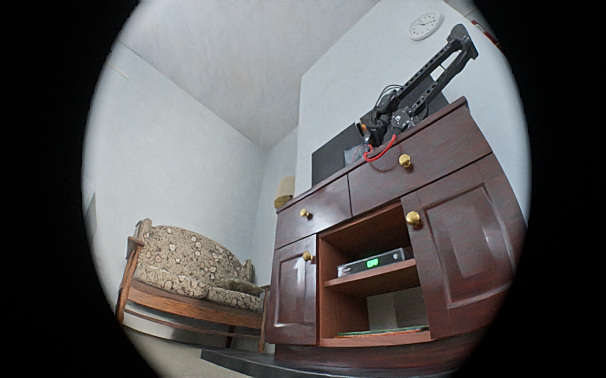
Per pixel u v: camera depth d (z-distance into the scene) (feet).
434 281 1.406
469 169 1.530
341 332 2.199
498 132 2.510
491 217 1.300
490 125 2.634
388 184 2.058
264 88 9.503
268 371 1.755
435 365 1.230
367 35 6.345
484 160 1.462
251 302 5.815
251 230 9.701
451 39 2.347
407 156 1.911
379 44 5.621
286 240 2.884
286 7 7.052
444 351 1.251
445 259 1.431
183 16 7.105
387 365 1.485
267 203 9.915
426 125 1.993
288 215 3.100
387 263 1.939
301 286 2.354
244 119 10.822
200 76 9.021
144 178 6.844
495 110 2.638
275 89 9.534
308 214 2.762
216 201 8.850
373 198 2.121
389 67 4.877
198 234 7.266
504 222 1.202
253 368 1.899
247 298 5.771
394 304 2.650
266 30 7.650
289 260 2.700
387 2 6.329
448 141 1.758
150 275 4.150
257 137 11.729
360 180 2.351
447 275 1.378
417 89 3.417
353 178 2.443
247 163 11.082
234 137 11.043
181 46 7.970
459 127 1.725
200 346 5.287
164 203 7.123
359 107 5.099
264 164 12.086
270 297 2.628
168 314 5.897
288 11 7.152
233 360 2.162
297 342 2.034
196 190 8.310
